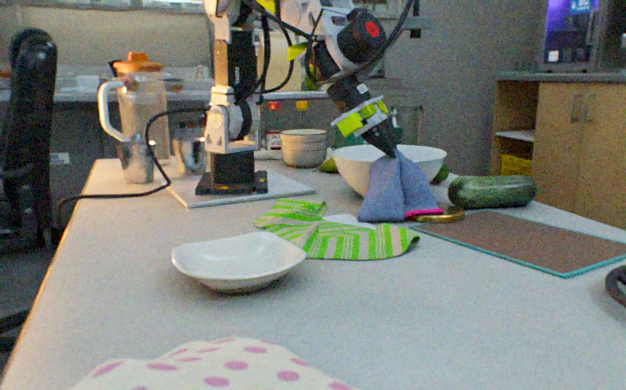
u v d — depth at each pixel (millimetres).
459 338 492
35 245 1773
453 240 748
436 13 4063
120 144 1151
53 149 2975
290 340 489
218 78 1009
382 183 854
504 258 684
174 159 1424
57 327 525
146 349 479
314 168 1290
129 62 1223
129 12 3465
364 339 489
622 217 3040
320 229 803
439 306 554
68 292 602
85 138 3007
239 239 680
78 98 2692
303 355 464
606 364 456
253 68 1025
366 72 836
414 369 443
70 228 833
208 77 3652
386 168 866
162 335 503
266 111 3290
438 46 4124
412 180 865
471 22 4161
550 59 3598
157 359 447
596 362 458
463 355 464
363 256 690
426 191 878
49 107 1711
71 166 3017
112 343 492
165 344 487
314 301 567
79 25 3404
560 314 540
